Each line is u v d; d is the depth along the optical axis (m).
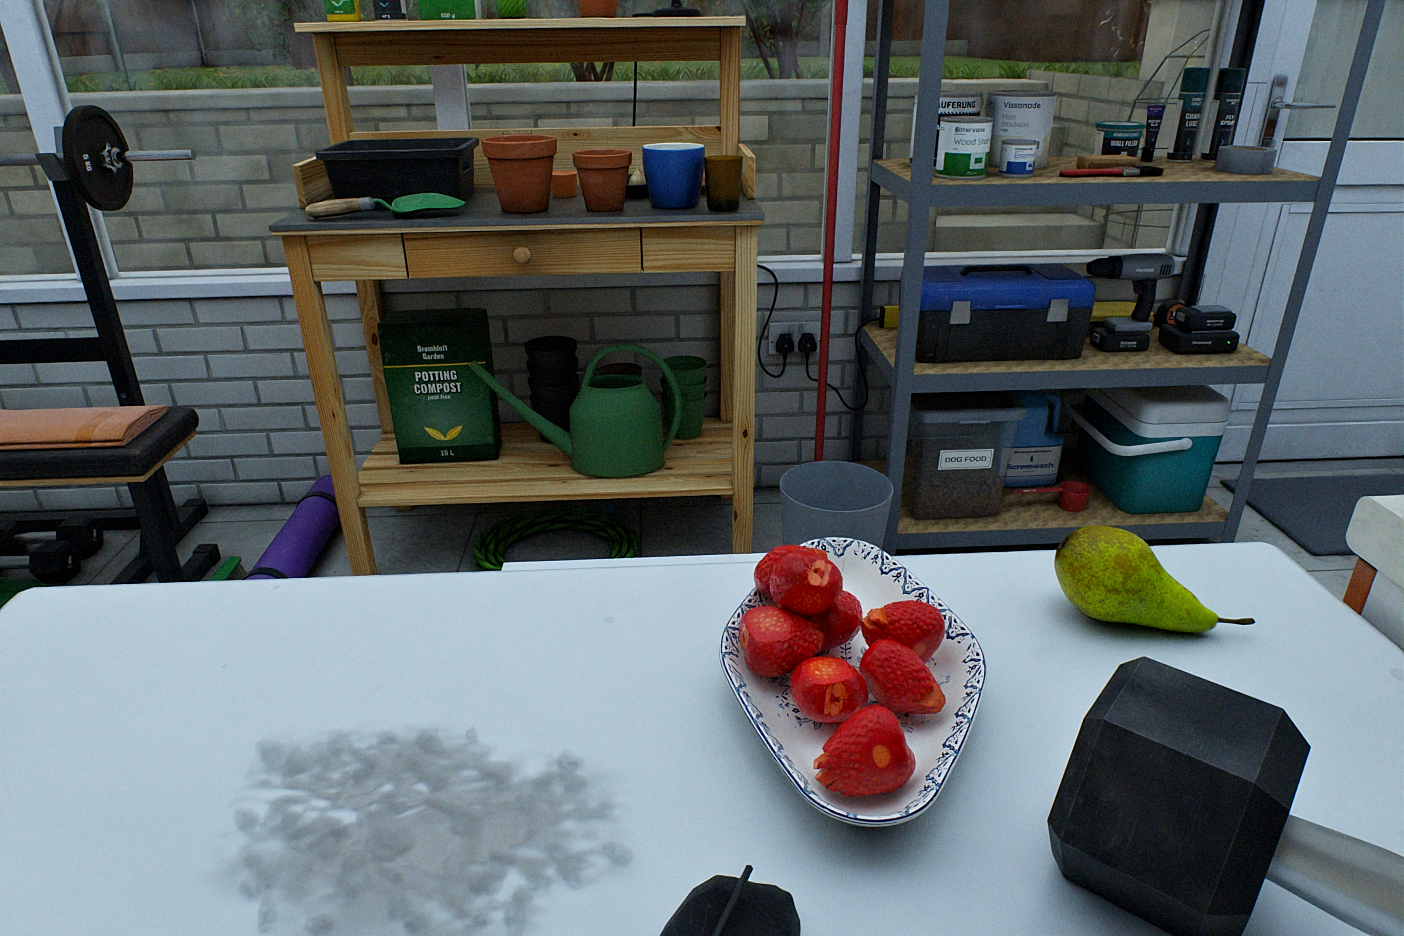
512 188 1.795
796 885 0.393
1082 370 2.025
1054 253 2.441
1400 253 2.451
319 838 0.416
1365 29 1.737
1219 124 2.080
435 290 2.287
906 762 0.414
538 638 0.556
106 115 1.953
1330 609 0.574
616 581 0.613
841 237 2.325
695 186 1.837
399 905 0.384
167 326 2.307
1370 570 0.591
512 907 0.384
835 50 1.910
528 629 0.564
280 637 0.559
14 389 2.353
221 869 0.402
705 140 2.118
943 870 0.399
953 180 1.873
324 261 1.810
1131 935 0.368
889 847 0.411
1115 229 4.051
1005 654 0.537
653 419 2.111
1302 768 0.341
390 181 1.853
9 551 2.263
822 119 3.619
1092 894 0.386
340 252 1.804
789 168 3.697
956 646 0.508
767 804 0.434
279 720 0.491
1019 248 4.191
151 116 3.473
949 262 2.354
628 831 0.420
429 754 0.467
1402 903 0.316
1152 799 0.341
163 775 0.454
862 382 2.454
